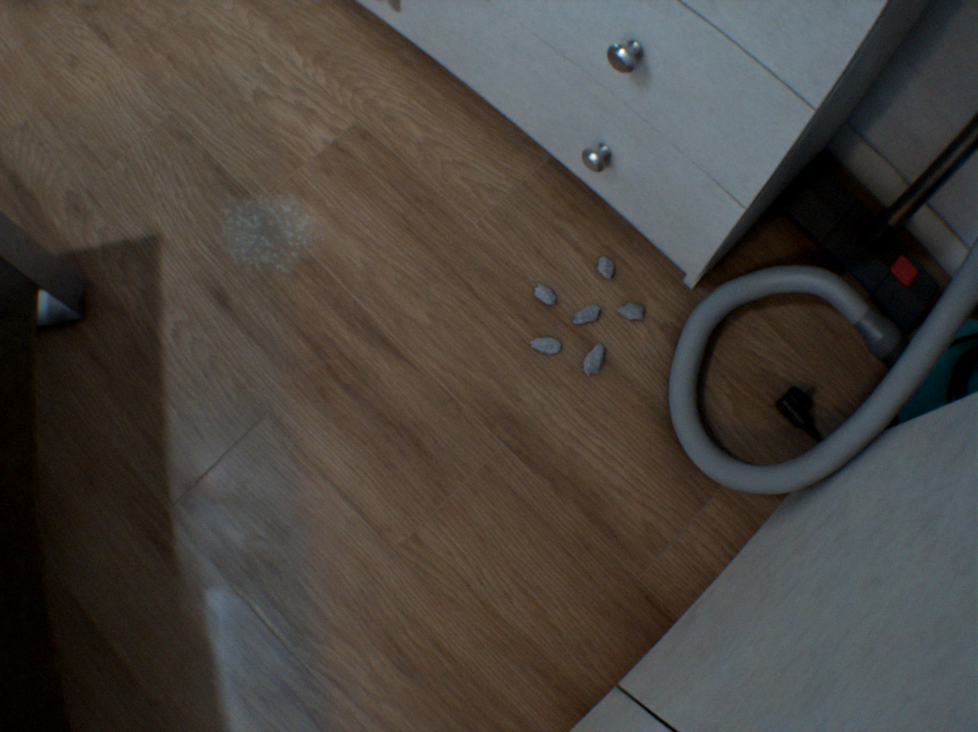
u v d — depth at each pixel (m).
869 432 0.788
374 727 0.959
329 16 1.205
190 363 1.067
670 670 0.782
